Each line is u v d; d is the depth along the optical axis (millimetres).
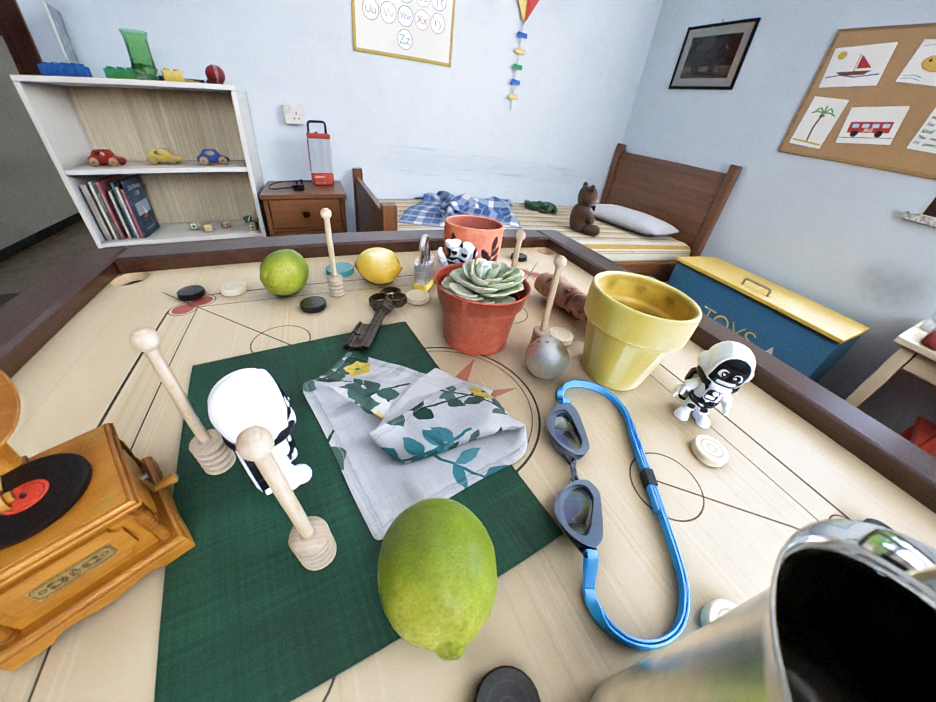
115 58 1045
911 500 234
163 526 147
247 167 1244
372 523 184
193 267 431
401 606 118
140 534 139
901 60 964
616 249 1574
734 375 246
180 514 171
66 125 1015
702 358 264
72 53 956
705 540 197
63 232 2103
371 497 197
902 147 1017
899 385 1142
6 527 106
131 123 1167
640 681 96
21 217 1801
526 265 571
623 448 257
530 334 383
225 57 1184
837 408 298
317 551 148
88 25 964
